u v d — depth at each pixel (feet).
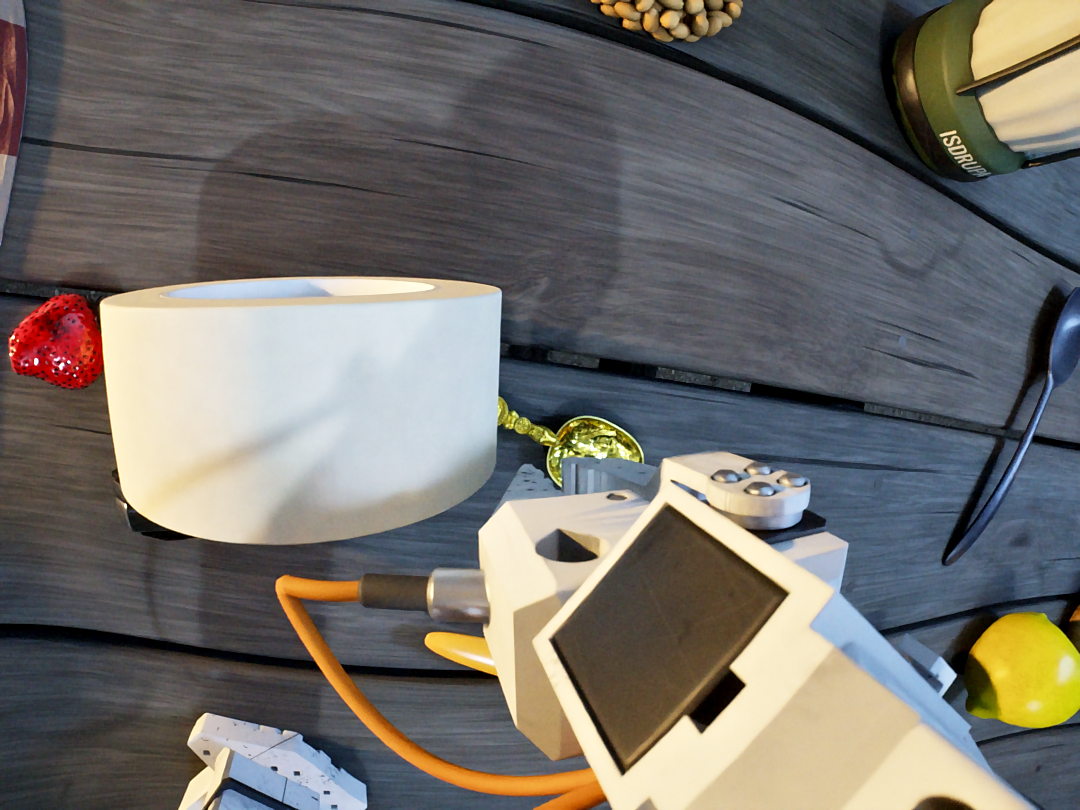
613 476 0.520
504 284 0.764
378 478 0.393
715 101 0.812
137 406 0.351
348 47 0.661
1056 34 0.630
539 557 0.299
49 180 0.573
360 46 0.665
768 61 0.830
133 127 0.596
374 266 0.715
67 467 0.627
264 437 0.351
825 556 0.318
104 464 0.643
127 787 0.696
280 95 0.647
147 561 0.674
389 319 0.374
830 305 0.919
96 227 0.601
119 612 0.668
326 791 0.745
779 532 0.347
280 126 0.654
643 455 0.854
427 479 0.424
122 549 0.661
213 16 0.601
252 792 0.566
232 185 0.649
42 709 0.649
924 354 1.009
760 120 0.838
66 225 0.588
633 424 0.842
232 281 0.600
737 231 0.850
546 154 0.755
